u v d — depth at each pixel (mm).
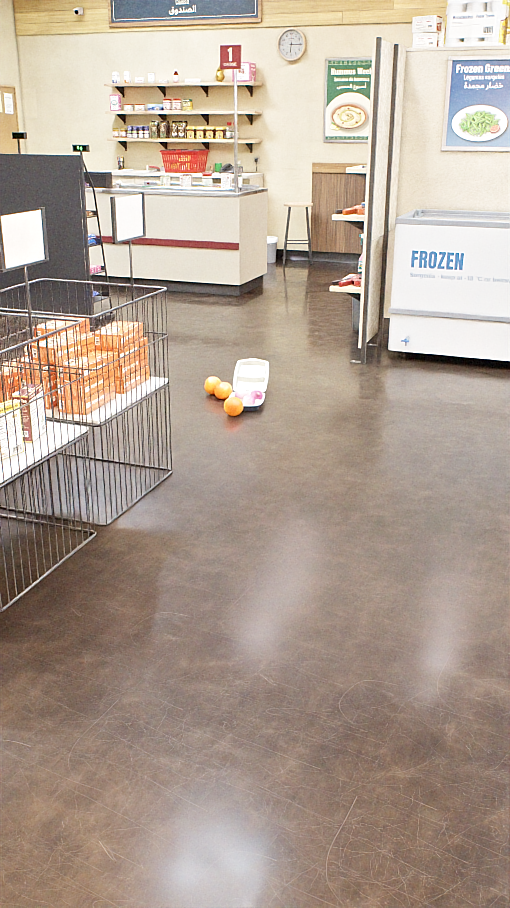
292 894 1697
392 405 4623
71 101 9796
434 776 2005
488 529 3221
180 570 2919
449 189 5687
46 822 1869
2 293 6561
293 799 1935
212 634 2556
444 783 1984
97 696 2279
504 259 5063
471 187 5635
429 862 1772
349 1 8414
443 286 5239
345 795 1947
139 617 2642
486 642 2522
